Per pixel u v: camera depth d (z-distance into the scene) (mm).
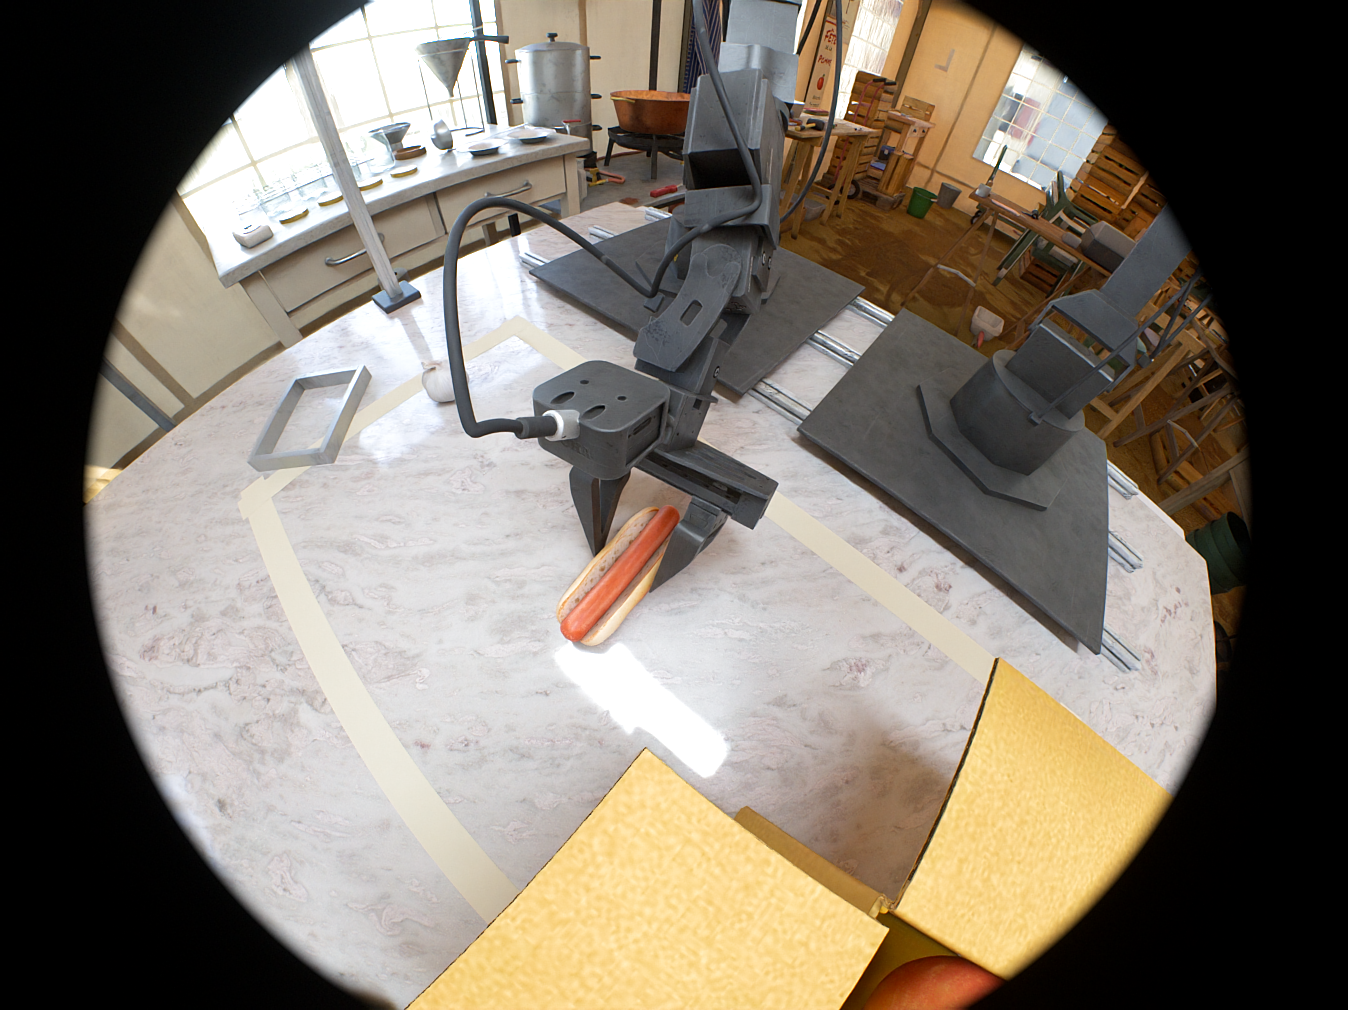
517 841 207
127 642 220
